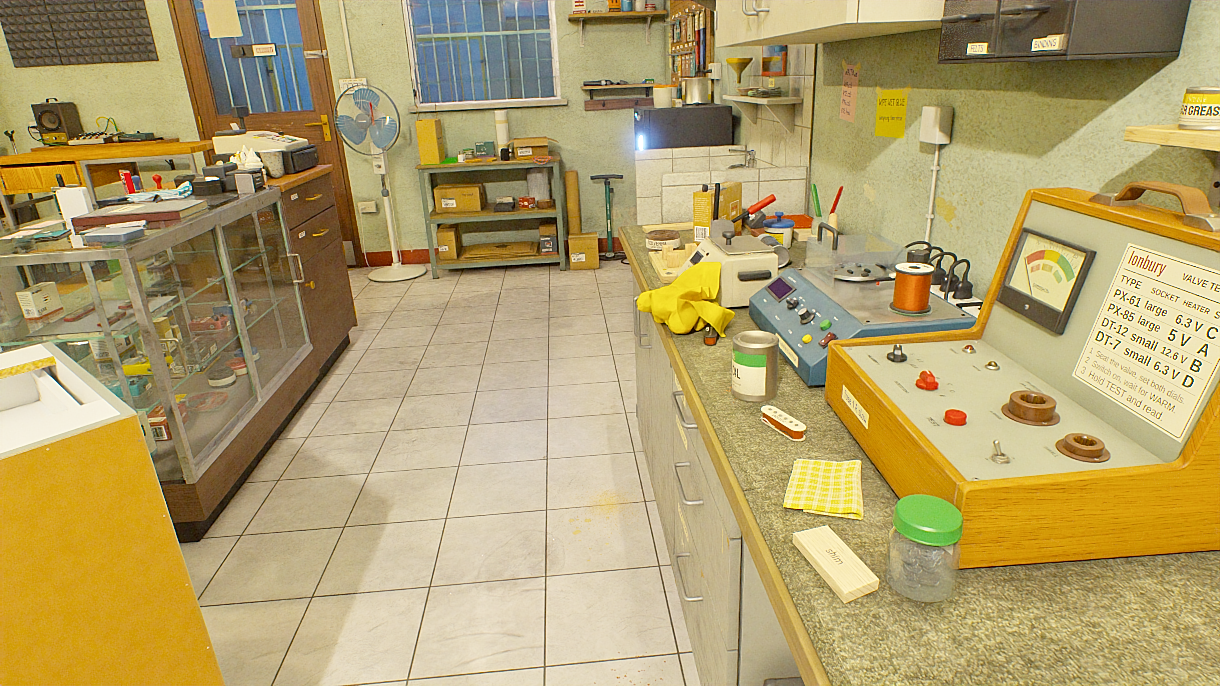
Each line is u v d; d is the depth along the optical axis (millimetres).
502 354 3347
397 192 4912
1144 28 835
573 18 4483
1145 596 592
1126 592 598
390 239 4733
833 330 1014
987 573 629
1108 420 698
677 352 1170
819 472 786
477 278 4657
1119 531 617
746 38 1653
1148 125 830
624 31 4673
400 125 4376
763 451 848
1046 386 785
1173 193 667
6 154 4597
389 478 2332
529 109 4795
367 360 3347
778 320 1149
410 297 4307
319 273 3070
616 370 3113
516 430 2616
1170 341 639
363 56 4585
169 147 3676
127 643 1018
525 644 1621
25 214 4655
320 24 4496
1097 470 604
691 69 3698
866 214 1780
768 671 1096
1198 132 737
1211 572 615
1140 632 555
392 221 4980
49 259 1703
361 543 2006
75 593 953
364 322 3888
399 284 4599
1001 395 768
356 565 1914
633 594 1764
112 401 1011
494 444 2523
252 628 1702
